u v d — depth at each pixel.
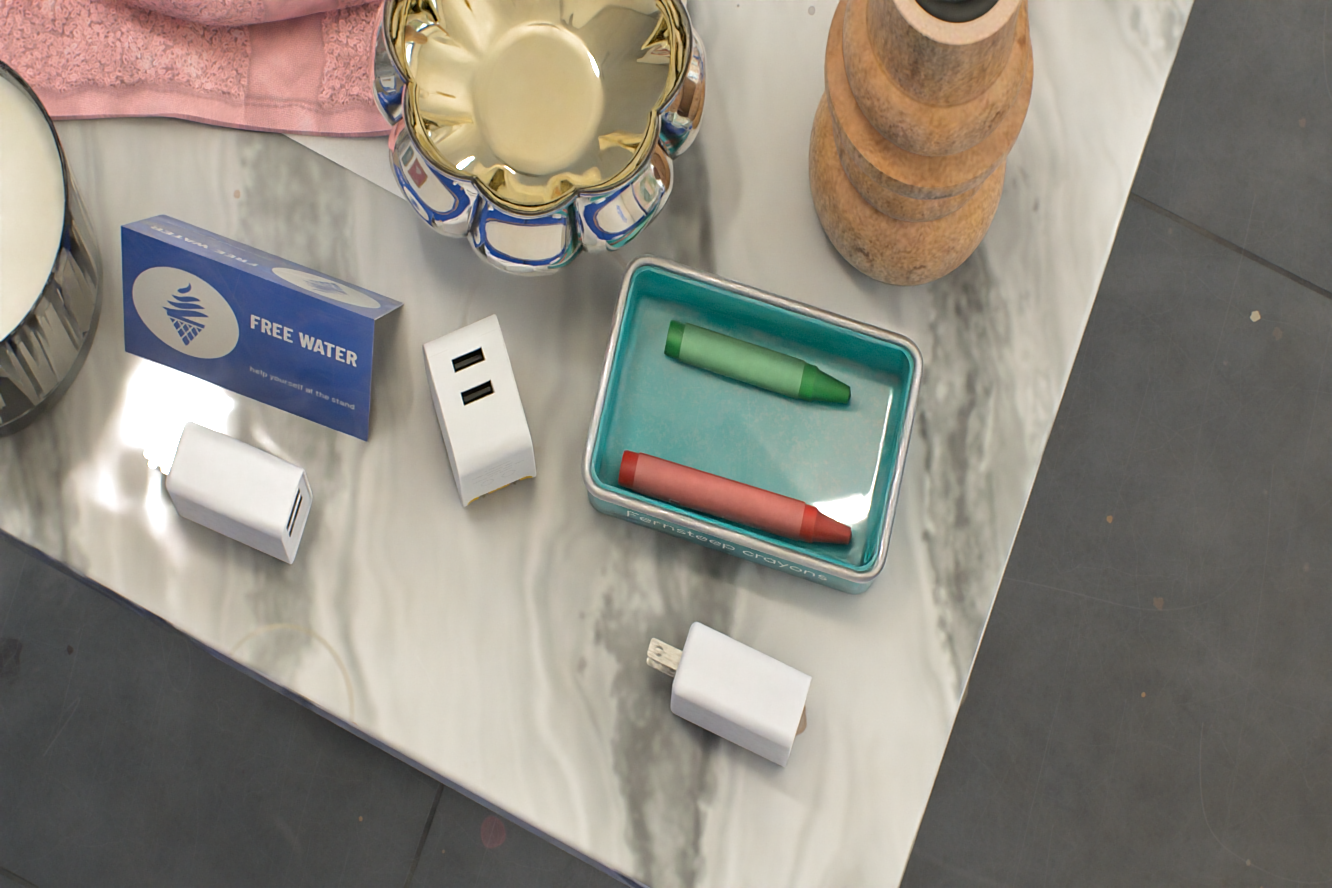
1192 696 1.942
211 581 1.191
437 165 1.131
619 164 1.195
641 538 1.197
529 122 1.203
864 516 1.196
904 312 1.216
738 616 1.192
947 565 1.197
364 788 1.921
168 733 1.926
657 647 1.174
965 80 1.055
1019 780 1.930
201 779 1.920
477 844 1.916
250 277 1.153
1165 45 1.239
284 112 1.221
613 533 1.197
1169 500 1.965
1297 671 1.946
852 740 1.183
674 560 1.195
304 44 1.227
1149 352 1.983
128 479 1.197
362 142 1.224
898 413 1.200
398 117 1.167
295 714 1.929
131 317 1.191
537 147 1.201
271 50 1.226
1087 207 1.225
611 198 1.153
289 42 1.227
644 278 1.192
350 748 1.926
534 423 1.205
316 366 1.178
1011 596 1.952
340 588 1.191
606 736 1.182
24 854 1.910
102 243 1.215
